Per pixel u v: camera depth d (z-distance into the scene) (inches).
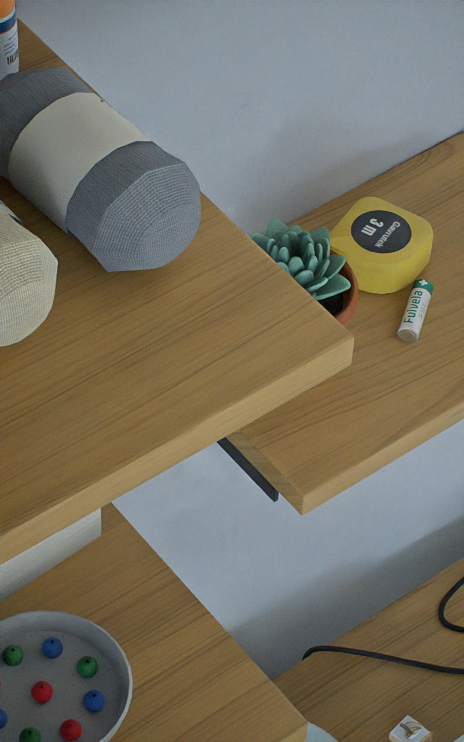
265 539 69.45
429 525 77.06
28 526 36.77
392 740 70.86
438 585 75.32
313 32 53.14
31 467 37.45
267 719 50.49
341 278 51.77
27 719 50.07
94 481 37.30
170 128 51.94
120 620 52.26
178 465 62.75
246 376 39.05
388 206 56.67
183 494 64.06
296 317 40.09
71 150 39.93
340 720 71.44
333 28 53.58
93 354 39.29
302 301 40.37
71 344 39.44
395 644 73.57
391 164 59.50
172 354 39.36
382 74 56.31
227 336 39.70
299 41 53.01
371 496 72.43
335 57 54.44
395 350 54.88
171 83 50.83
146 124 51.23
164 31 49.40
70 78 41.41
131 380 38.89
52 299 38.81
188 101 51.71
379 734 71.13
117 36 48.45
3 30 42.58
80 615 52.32
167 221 39.45
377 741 70.94
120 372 39.02
